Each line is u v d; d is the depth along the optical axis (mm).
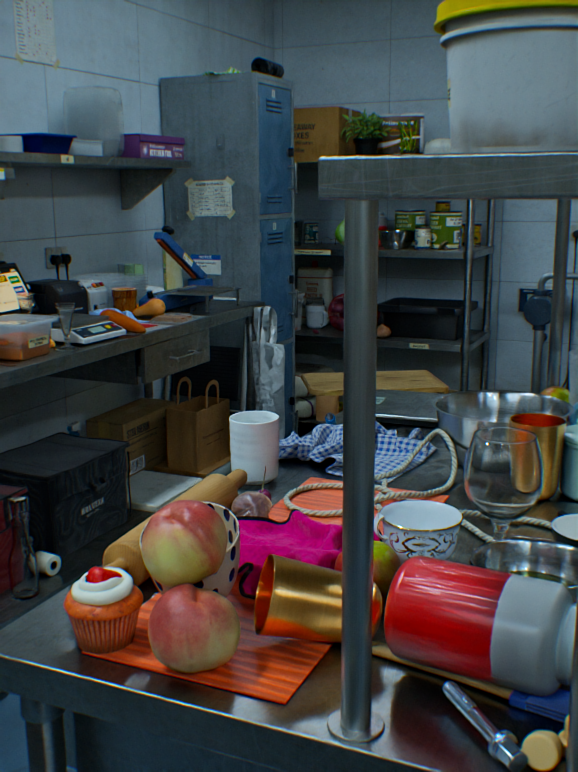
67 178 3259
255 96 3578
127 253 3649
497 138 672
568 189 559
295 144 4308
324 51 4613
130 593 857
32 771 907
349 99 4611
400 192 604
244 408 3794
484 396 1501
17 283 2832
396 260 4682
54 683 830
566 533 1046
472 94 679
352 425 668
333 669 823
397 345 4231
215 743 764
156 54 3721
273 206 3813
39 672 836
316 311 4581
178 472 3440
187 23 3921
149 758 905
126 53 3527
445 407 1466
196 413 3361
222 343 3878
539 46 644
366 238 636
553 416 1277
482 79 669
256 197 3667
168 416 3425
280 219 3890
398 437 1479
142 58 3631
